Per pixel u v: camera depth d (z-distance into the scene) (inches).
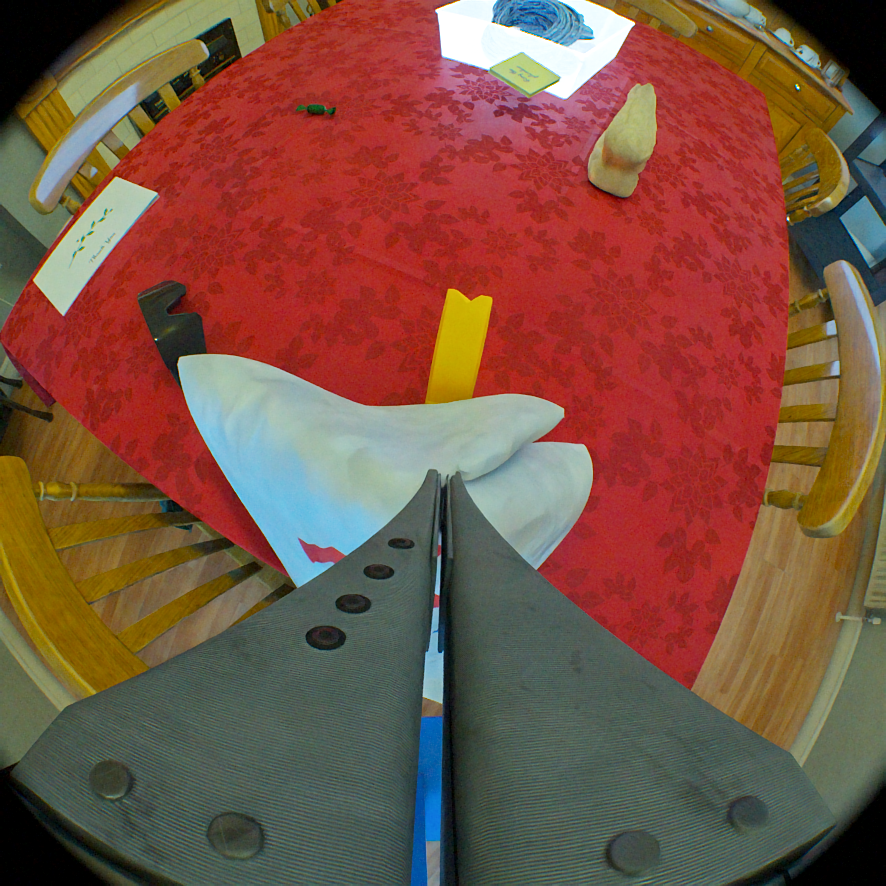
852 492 12.63
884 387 13.01
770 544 45.24
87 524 15.32
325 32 20.78
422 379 15.49
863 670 34.37
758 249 18.44
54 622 9.85
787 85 30.92
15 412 41.90
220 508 14.15
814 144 21.62
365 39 20.49
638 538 14.87
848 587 44.73
